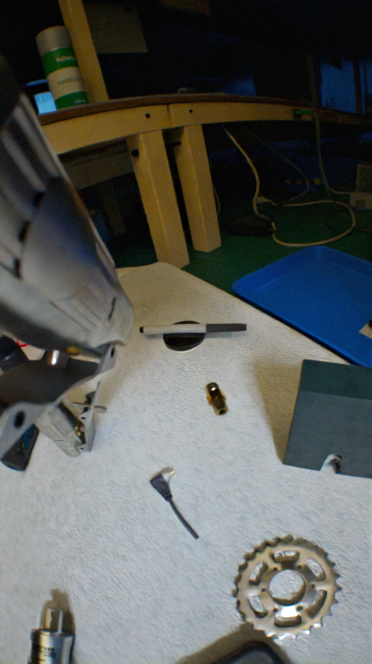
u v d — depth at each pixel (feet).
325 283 1.431
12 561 0.561
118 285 0.284
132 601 0.469
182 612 0.437
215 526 0.586
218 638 0.379
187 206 1.908
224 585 0.470
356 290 1.325
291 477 0.633
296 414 0.507
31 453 0.856
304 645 0.326
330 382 0.455
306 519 0.543
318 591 0.408
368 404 0.413
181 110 1.386
